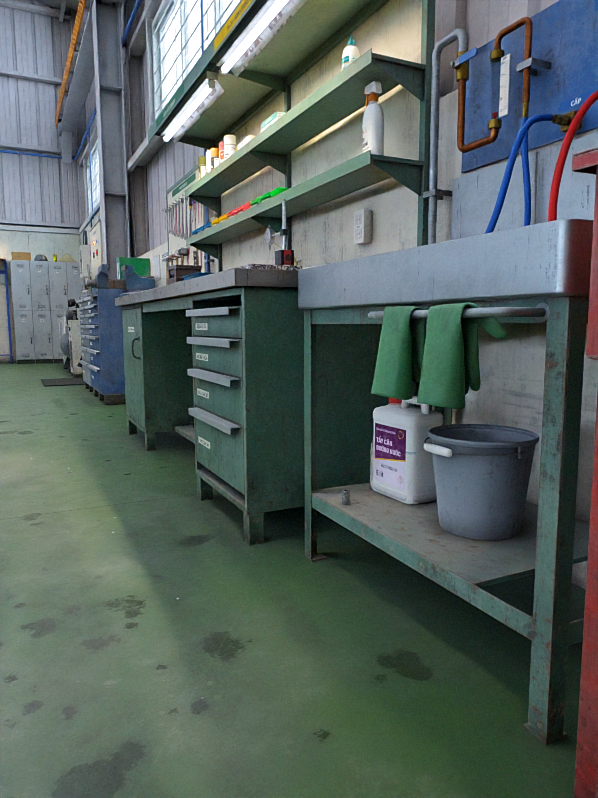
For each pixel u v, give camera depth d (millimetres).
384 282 1289
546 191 1558
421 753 963
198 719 1048
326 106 2261
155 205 6367
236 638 1317
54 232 10924
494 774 918
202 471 2312
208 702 1095
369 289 1344
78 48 8076
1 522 2095
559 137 1531
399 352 1099
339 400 1951
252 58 2492
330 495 1711
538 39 1572
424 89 1943
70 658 1241
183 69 4885
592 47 1432
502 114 1621
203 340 2047
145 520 2111
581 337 911
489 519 1339
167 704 1090
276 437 1866
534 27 1582
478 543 1335
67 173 11107
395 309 1134
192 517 2142
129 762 946
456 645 1286
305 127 2502
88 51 7465
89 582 1606
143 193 6720
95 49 6338
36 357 10629
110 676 1177
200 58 2649
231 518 2129
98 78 6278
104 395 5116
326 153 2593
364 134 2017
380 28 2180
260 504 1868
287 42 2510
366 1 2193
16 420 4323
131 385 3545
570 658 1234
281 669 1199
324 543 1884
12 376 7991
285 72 2810
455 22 2097
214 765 939
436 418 1611
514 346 1719
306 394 1710
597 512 801
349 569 1685
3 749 976
